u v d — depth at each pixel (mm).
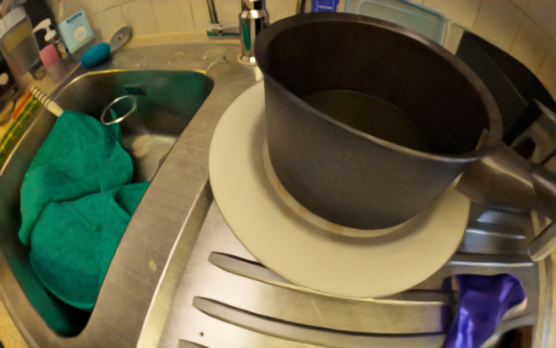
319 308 120
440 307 110
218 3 320
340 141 82
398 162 75
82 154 310
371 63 184
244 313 118
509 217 144
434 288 120
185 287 127
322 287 110
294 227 134
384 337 103
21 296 83
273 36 127
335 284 111
